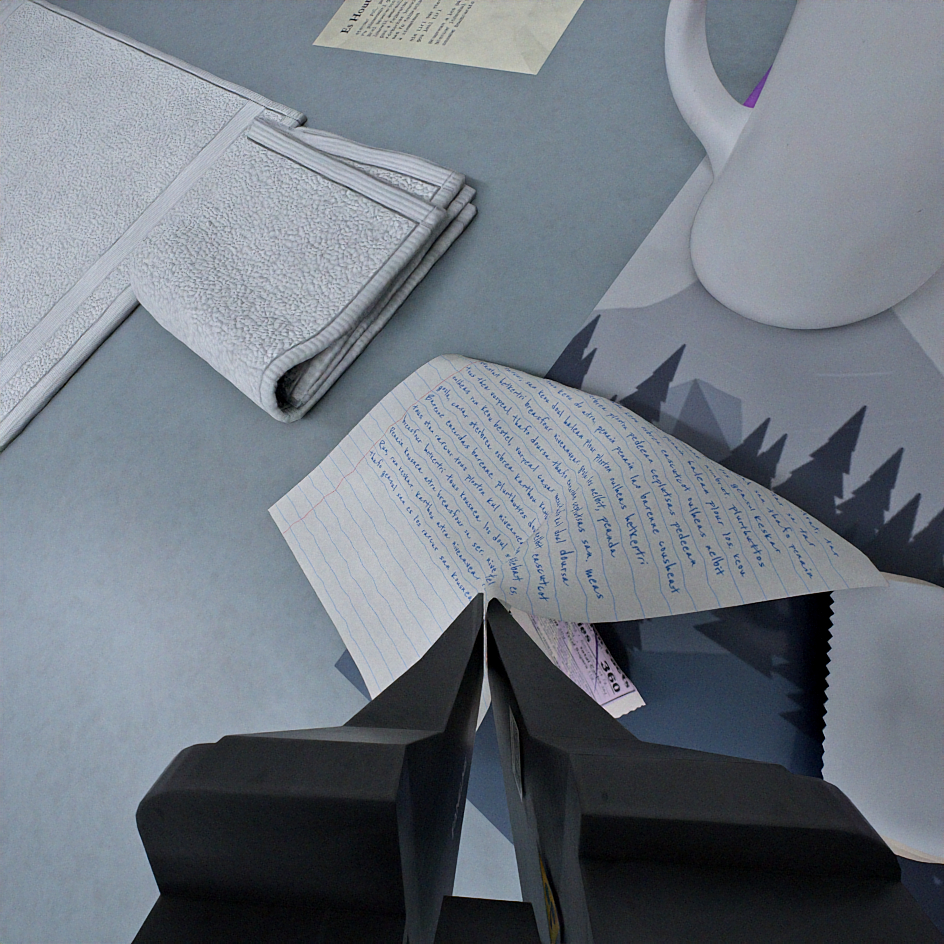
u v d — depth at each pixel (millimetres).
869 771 118
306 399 203
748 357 170
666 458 134
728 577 116
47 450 244
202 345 202
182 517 210
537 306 199
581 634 141
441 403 175
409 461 174
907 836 110
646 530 121
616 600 112
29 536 228
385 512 176
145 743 181
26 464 244
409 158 223
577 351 187
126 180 295
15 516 235
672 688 144
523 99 238
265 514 200
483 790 148
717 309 178
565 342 190
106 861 171
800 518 132
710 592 114
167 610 197
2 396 259
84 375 255
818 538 128
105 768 182
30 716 197
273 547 194
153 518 214
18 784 189
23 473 243
